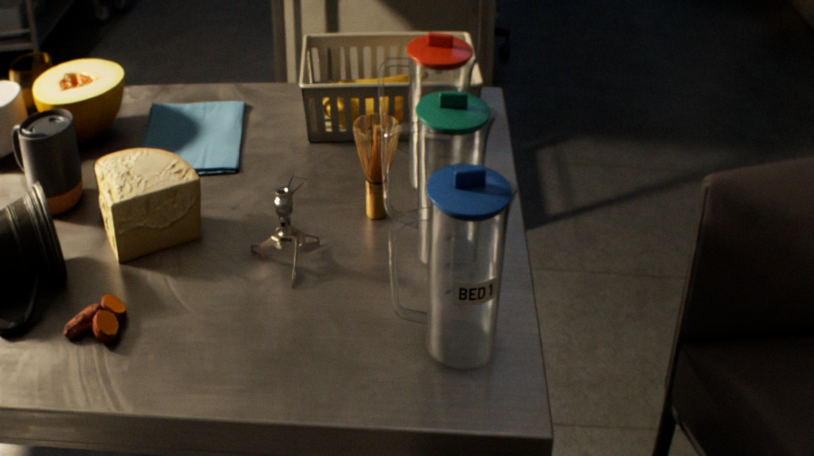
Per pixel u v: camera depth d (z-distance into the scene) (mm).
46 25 3777
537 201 2934
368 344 1037
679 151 3137
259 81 3715
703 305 1627
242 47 3989
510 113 3387
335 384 994
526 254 1141
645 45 3827
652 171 3042
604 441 2160
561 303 2548
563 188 2984
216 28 4180
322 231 1206
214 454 1062
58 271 1138
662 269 2634
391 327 1056
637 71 3631
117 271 1177
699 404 1652
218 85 1556
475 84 1298
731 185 1515
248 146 1388
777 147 3145
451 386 978
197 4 4439
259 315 1089
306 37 1458
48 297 1150
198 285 1141
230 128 1420
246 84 1550
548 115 3364
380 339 1042
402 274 1127
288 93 1512
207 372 1024
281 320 1079
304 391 990
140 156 1213
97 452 1877
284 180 1307
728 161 3077
